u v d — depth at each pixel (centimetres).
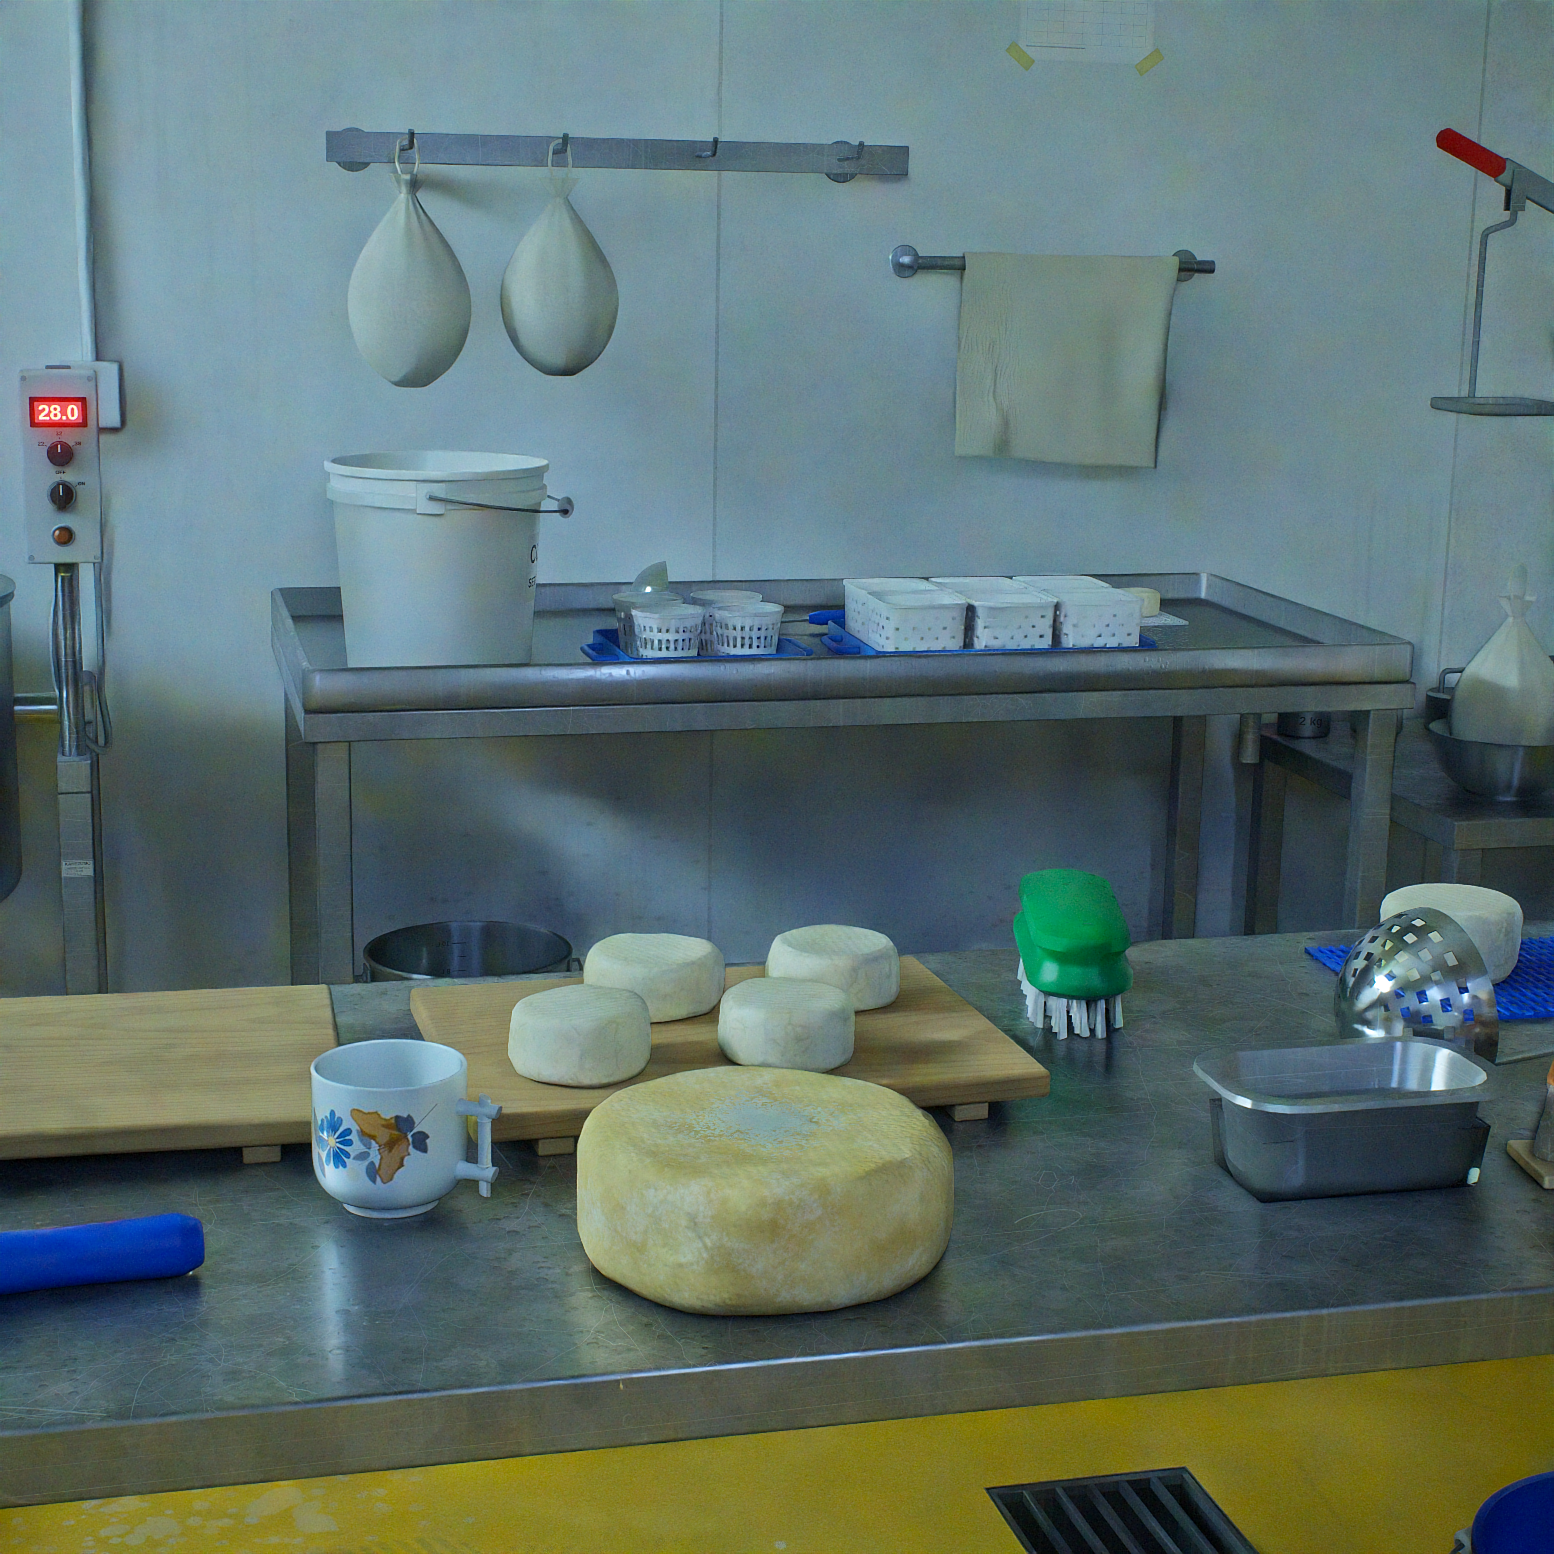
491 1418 120.7
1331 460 397.9
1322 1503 290.4
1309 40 382.4
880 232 372.6
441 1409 119.9
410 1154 137.6
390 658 306.0
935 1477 294.6
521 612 310.5
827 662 309.1
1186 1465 298.6
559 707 302.3
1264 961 192.0
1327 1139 143.9
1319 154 386.6
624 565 374.0
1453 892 190.2
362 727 296.9
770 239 368.9
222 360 353.8
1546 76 392.9
